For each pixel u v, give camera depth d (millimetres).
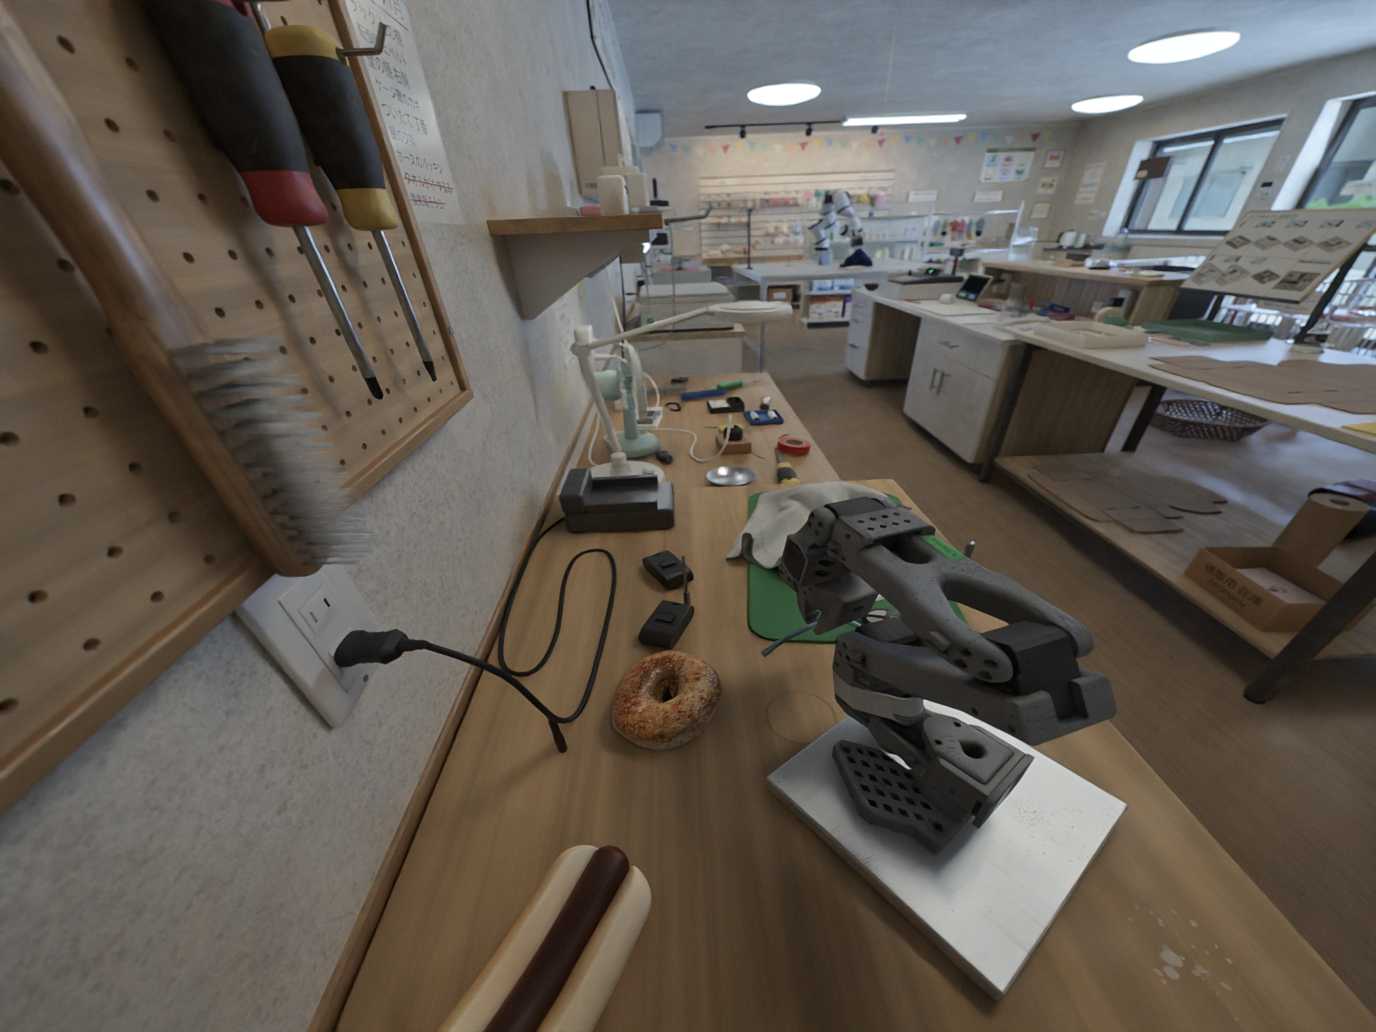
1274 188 4562
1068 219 6923
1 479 148
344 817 310
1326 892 941
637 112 5008
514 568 636
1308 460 2512
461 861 350
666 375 2141
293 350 265
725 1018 277
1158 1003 276
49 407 161
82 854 180
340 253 309
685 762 409
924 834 328
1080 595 1690
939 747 328
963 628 248
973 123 6345
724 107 4941
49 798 172
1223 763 1165
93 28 182
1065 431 2372
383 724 355
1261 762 1164
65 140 149
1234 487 2299
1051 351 2146
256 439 209
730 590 599
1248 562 1515
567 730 439
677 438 1154
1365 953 863
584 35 1689
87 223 154
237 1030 232
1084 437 2395
